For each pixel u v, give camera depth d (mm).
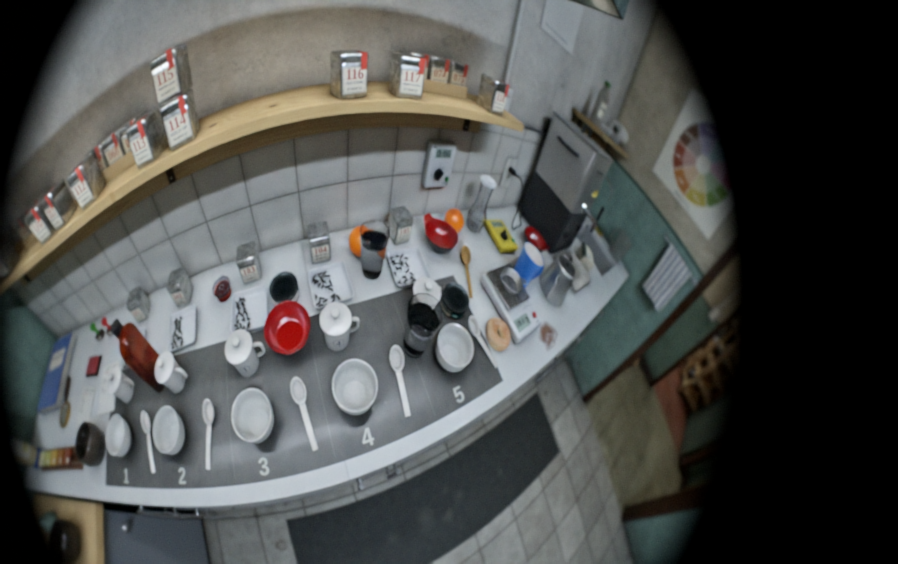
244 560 844
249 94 426
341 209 744
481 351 602
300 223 723
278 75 424
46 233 182
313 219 732
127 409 407
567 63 507
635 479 912
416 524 1053
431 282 612
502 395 539
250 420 469
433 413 517
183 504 339
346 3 351
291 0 311
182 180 467
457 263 761
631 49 394
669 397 1249
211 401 481
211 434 441
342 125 557
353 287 683
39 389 276
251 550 887
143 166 289
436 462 1243
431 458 1256
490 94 456
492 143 728
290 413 497
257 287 639
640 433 1124
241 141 482
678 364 975
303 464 443
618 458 1065
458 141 694
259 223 665
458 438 1316
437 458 1255
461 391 545
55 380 318
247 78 398
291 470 433
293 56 406
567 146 589
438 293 597
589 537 805
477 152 742
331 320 536
